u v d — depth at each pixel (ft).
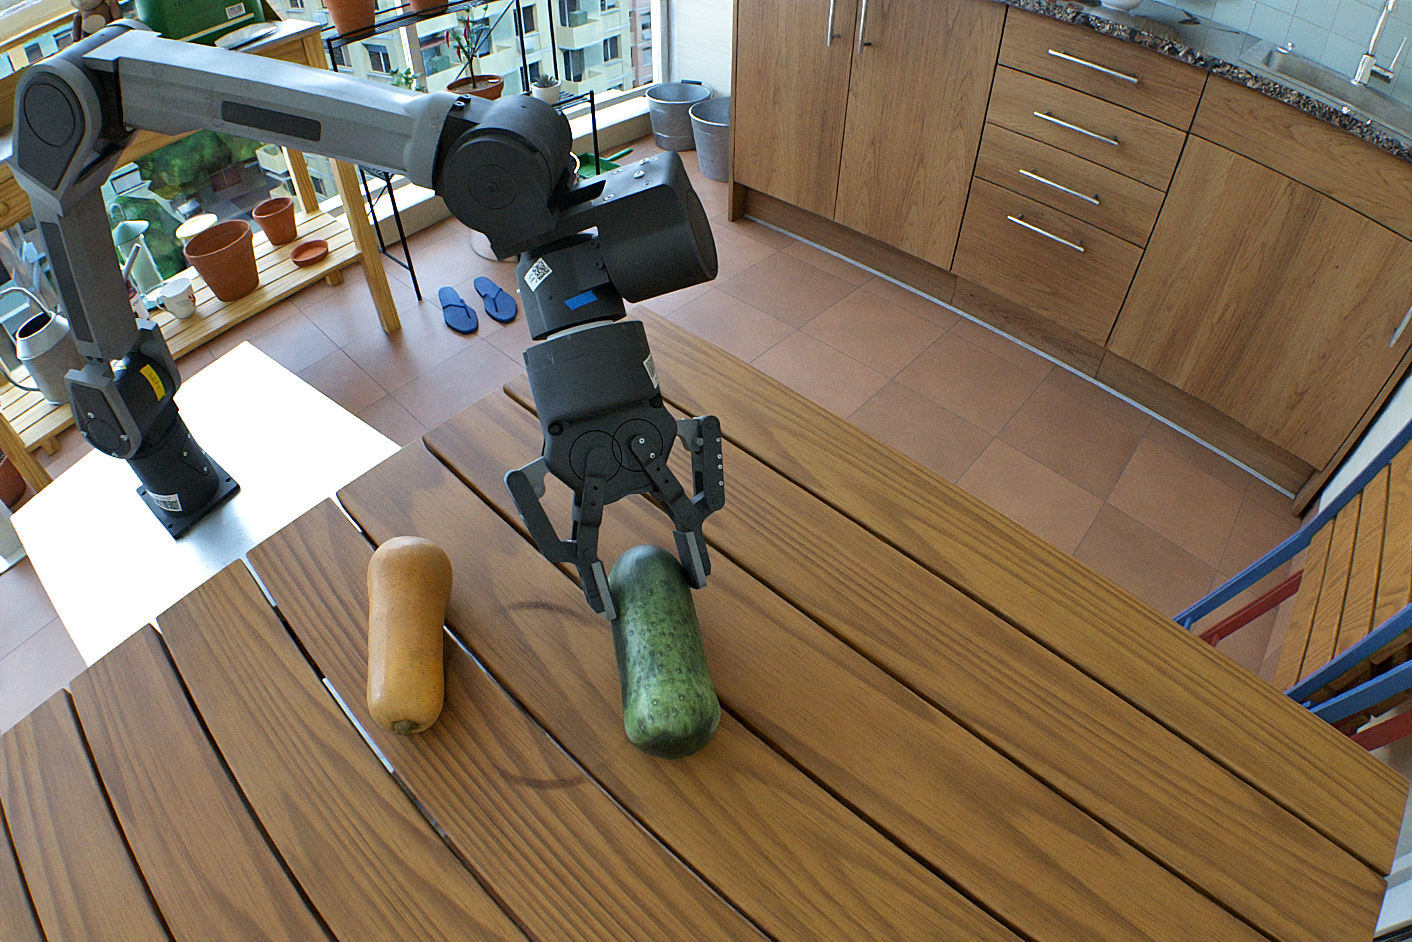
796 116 6.303
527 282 1.336
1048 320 5.957
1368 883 1.088
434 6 5.768
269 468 2.059
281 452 2.106
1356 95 3.951
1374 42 3.691
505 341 6.241
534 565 1.685
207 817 1.229
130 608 1.696
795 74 6.026
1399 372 3.781
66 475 2.035
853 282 6.908
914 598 1.628
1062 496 5.066
